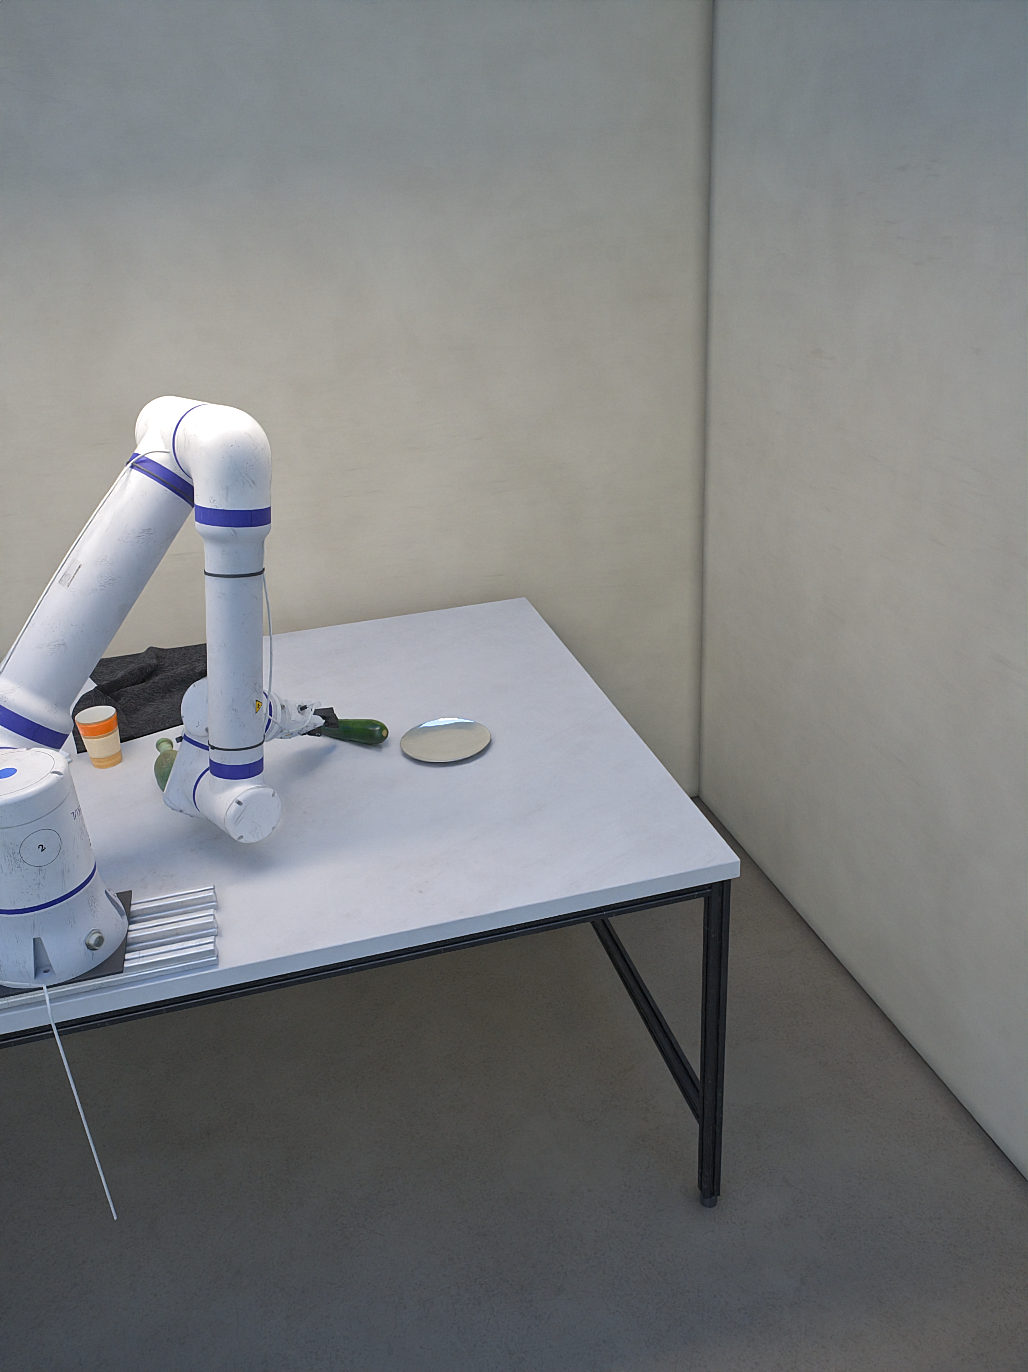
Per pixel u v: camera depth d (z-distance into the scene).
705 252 2.682
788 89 2.209
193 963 1.520
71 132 2.232
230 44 2.242
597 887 1.641
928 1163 2.093
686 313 2.733
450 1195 2.095
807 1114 2.219
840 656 2.386
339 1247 2.006
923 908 2.230
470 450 2.730
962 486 1.883
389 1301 1.902
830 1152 2.130
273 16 2.242
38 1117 2.344
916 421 1.979
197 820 1.896
